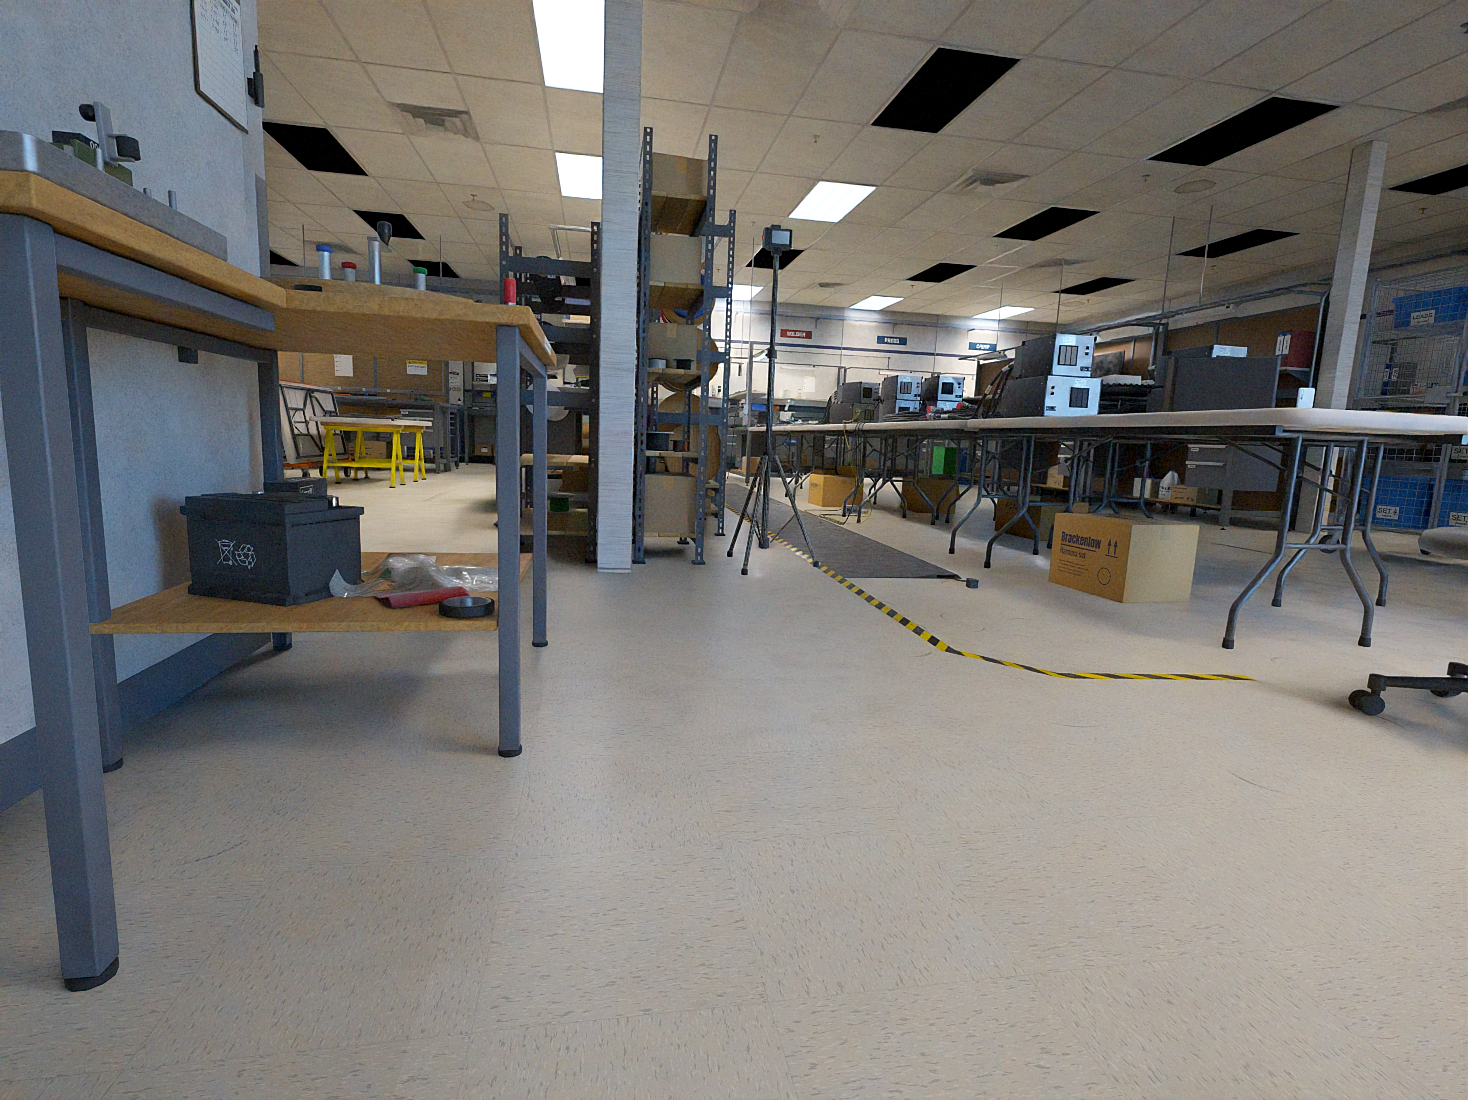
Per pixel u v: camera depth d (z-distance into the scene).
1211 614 2.761
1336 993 0.817
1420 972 0.856
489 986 0.777
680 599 2.657
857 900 0.949
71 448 0.703
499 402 1.229
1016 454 9.577
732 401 10.806
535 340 1.405
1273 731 1.597
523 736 1.415
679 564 3.381
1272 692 1.864
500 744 1.318
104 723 1.195
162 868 0.958
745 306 12.875
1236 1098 0.678
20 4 1.096
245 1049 0.688
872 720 1.568
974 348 13.749
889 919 0.913
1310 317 6.036
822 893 0.960
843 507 5.837
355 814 1.109
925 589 3.023
